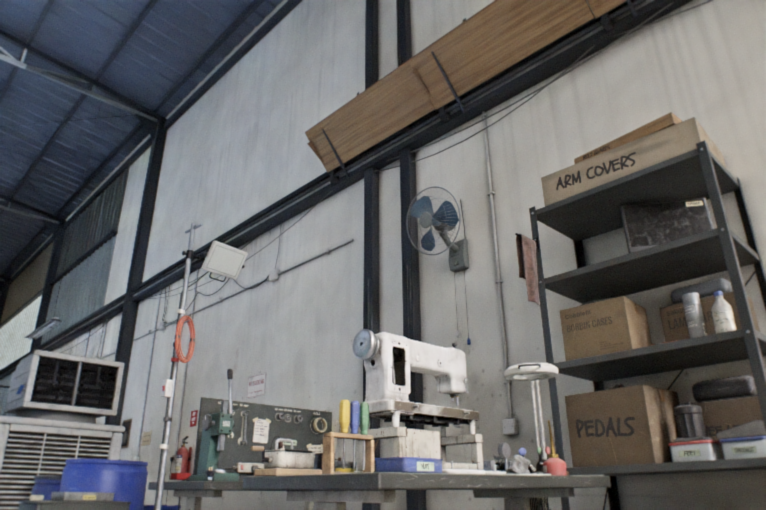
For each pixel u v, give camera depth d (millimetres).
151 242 8090
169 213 7866
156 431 6387
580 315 2548
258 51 7104
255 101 6764
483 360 3409
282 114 6162
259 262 5675
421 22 4762
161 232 7900
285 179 5734
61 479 3895
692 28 2979
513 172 3621
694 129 2390
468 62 3790
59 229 12152
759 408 2128
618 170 2589
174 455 5856
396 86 4176
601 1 3208
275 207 5507
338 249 4767
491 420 3258
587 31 3317
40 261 13356
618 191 2602
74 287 10496
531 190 3481
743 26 2781
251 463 3329
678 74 2973
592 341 2476
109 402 5306
